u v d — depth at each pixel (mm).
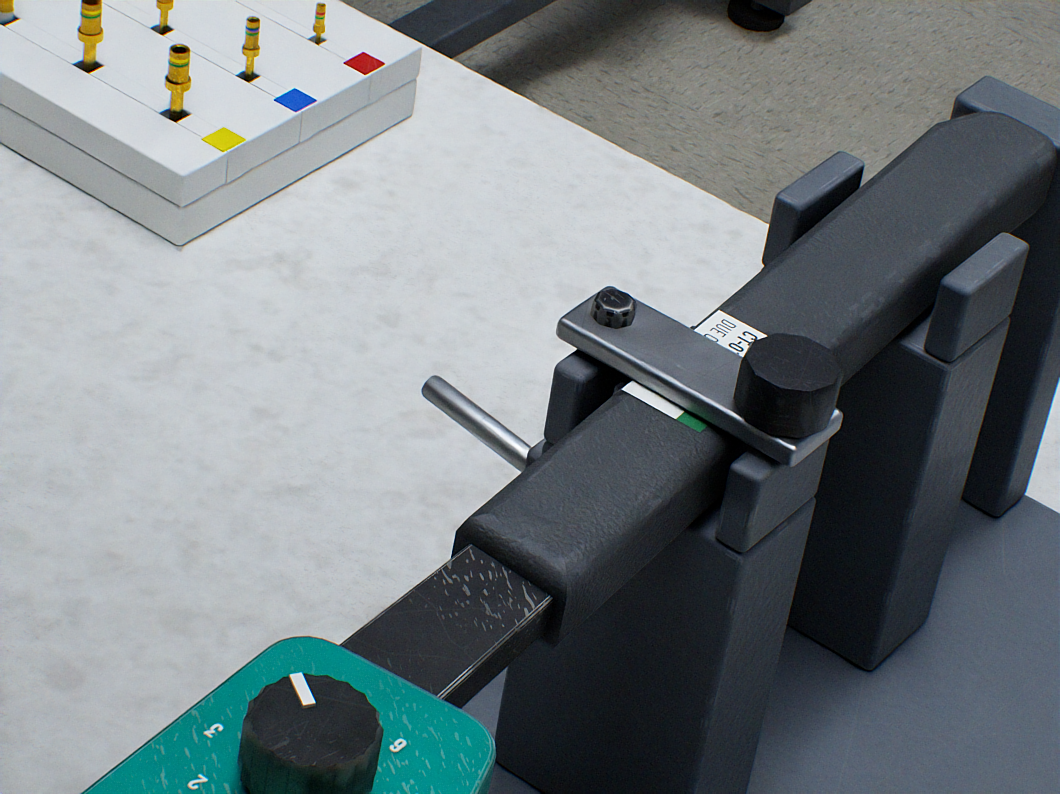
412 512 485
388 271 538
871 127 2339
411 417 505
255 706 313
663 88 2345
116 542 469
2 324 511
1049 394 474
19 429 489
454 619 343
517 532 352
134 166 533
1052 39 2488
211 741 320
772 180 2258
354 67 562
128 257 531
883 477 431
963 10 2509
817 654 452
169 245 536
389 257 542
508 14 2170
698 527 379
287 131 547
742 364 368
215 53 560
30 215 537
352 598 466
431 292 535
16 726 434
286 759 308
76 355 506
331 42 569
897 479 429
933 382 417
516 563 351
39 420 491
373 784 319
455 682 335
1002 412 473
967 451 438
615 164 577
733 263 554
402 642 339
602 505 358
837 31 2453
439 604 345
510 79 2326
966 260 413
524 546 351
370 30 574
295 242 542
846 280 404
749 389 366
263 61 560
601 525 355
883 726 441
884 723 441
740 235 563
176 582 464
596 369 382
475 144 576
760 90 2362
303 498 484
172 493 481
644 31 2413
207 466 487
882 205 420
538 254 549
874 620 444
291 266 535
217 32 566
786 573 390
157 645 452
